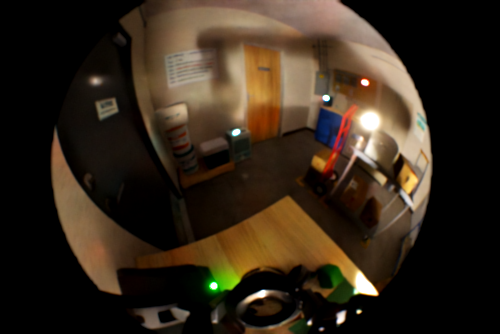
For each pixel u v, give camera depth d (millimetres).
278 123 2516
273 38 1192
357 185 922
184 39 773
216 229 1129
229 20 769
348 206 952
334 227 952
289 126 2638
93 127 192
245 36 1054
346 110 1748
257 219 338
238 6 530
